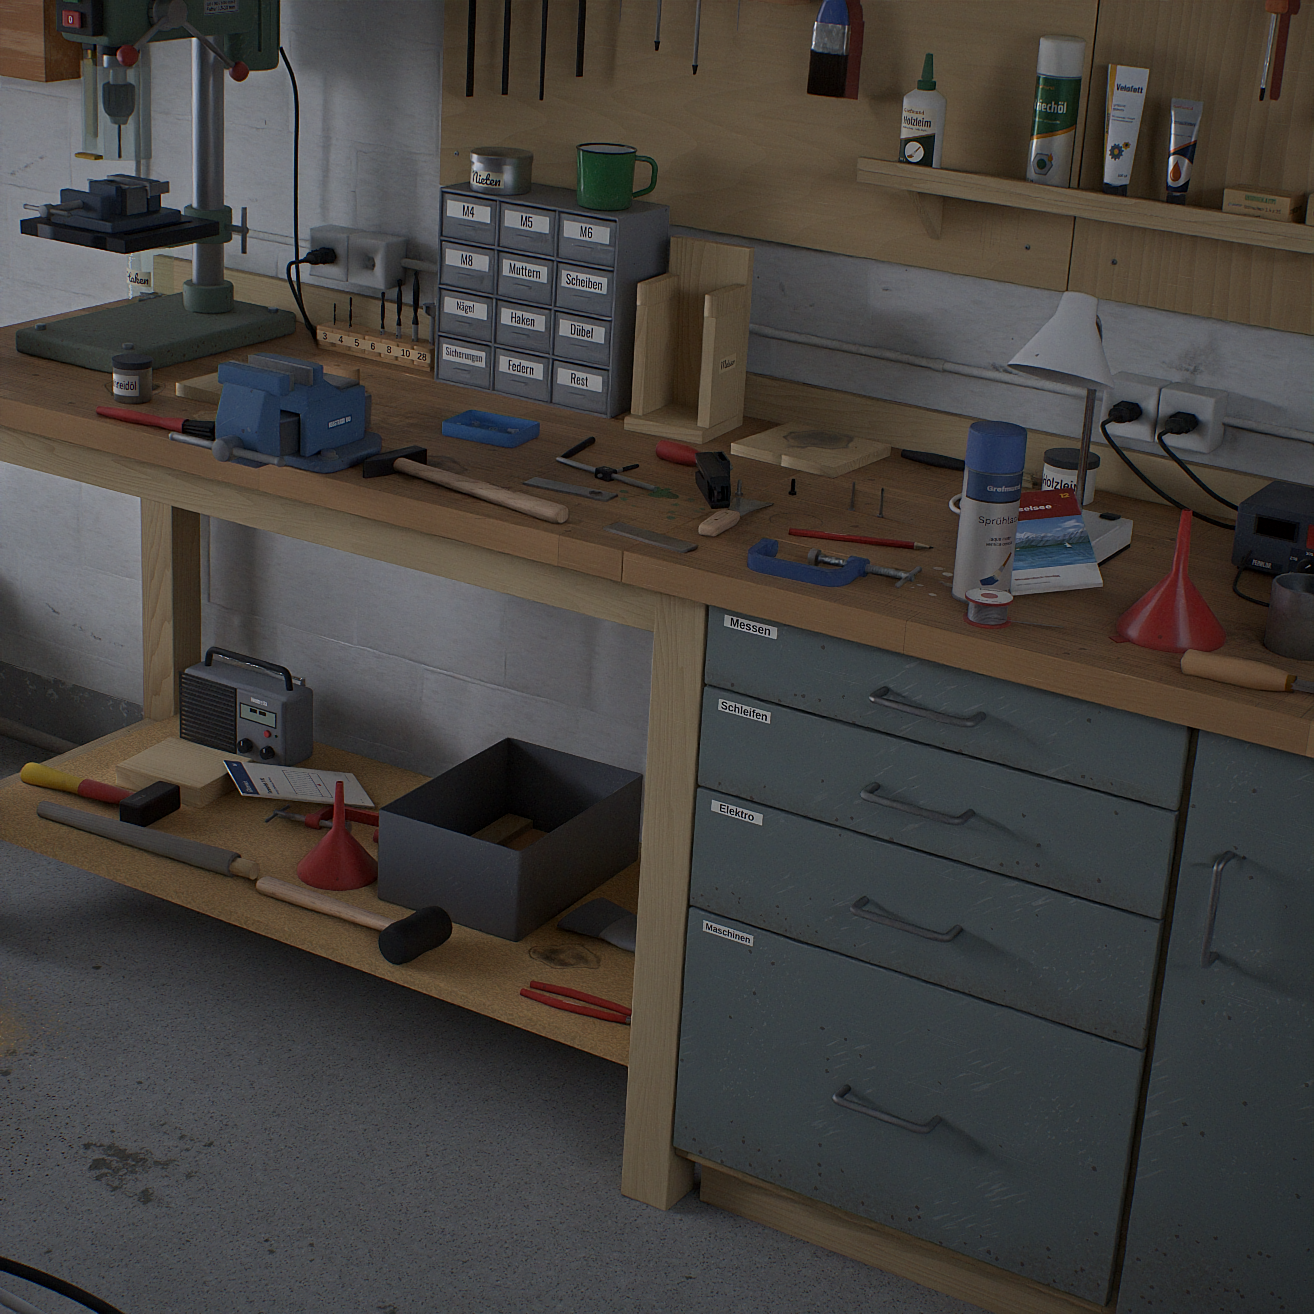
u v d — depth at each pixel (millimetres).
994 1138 2967
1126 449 3310
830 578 2904
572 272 3504
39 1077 3499
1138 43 3150
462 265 3598
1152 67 3149
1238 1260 2839
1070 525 3010
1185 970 2775
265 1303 3039
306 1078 3538
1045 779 2805
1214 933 2745
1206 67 3113
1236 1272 2844
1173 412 3227
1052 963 2862
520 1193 3295
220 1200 3240
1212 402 3196
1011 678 2763
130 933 3916
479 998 3386
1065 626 2824
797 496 3236
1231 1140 2802
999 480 2821
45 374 3596
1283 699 2646
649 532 3048
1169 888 2776
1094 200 3120
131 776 3950
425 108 3776
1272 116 3086
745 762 3009
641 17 3511
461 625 4007
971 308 3395
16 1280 3053
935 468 3394
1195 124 3085
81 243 3584
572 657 3908
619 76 3555
